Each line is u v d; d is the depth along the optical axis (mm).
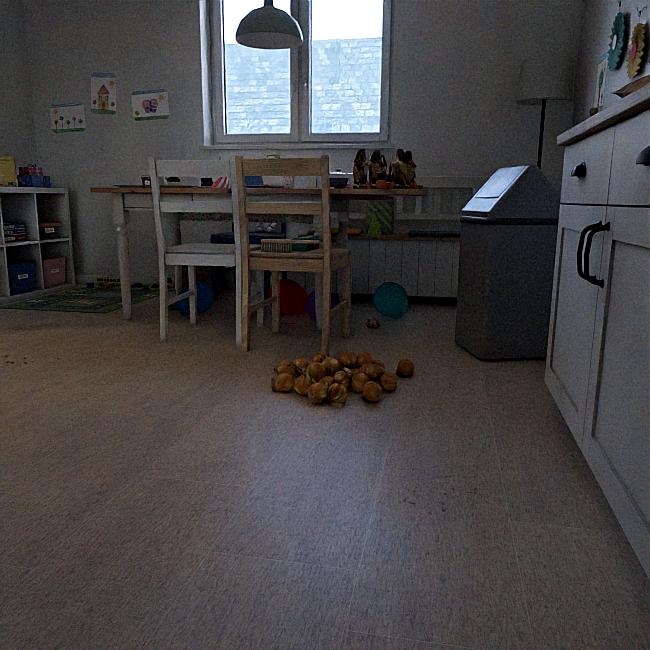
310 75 4417
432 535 1276
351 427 1875
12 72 4469
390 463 1622
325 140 4464
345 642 966
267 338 3058
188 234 4665
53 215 4592
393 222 4207
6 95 4420
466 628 999
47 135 4726
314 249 2953
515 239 2541
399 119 4186
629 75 2632
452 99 4092
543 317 2634
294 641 967
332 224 4428
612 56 2916
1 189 3888
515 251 2552
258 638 973
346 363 2261
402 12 4042
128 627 995
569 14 3852
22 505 1386
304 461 1630
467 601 1067
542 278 2595
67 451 1681
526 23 3910
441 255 3916
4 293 4007
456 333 2924
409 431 1847
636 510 1062
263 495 1441
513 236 2537
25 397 2130
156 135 4552
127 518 1333
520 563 1180
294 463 1617
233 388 2250
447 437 1802
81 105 4619
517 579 1130
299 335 3130
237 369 2500
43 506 1382
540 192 2513
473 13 3959
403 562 1180
